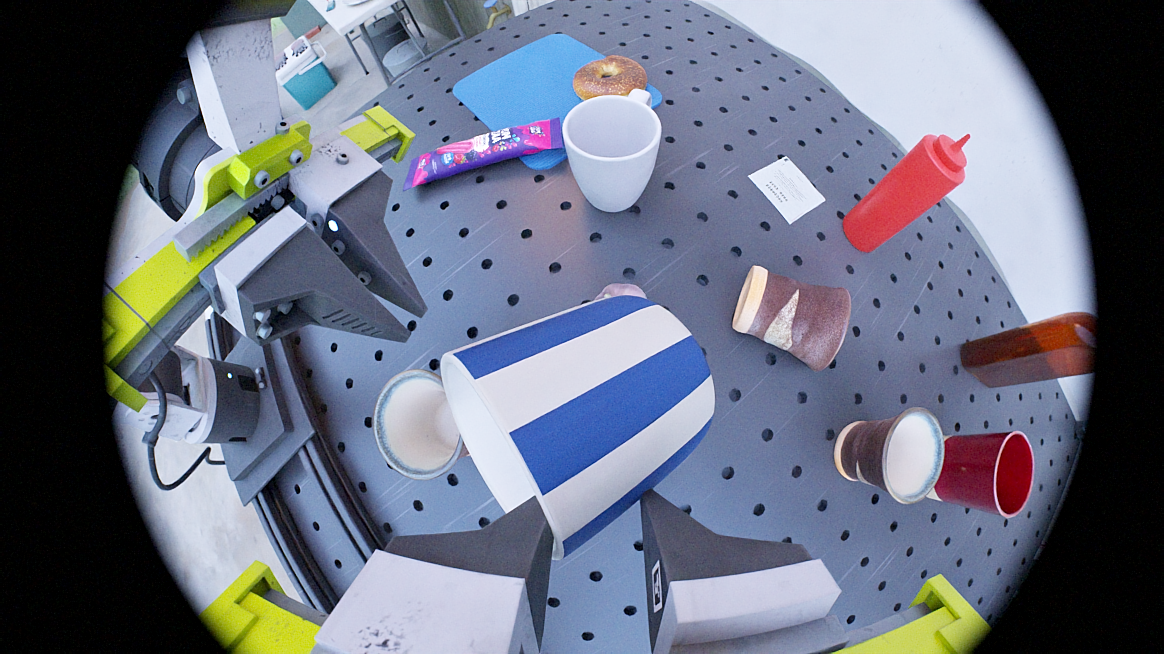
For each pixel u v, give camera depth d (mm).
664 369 118
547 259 351
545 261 350
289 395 287
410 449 244
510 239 358
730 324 327
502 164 385
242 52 57
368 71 1797
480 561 68
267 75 70
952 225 350
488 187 377
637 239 352
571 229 358
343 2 871
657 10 475
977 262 333
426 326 338
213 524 1041
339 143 118
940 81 267
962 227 349
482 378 96
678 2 485
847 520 270
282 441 273
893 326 318
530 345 110
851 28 323
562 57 433
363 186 124
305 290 94
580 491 92
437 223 369
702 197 363
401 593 52
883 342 314
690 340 132
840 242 345
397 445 236
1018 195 256
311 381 328
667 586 63
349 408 319
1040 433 260
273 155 83
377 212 128
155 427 148
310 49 1428
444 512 291
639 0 488
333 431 312
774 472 289
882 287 330
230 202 76
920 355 307
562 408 96
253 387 275
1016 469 183
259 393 273
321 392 324
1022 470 175
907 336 314
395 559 60
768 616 51
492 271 350
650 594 82
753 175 369
